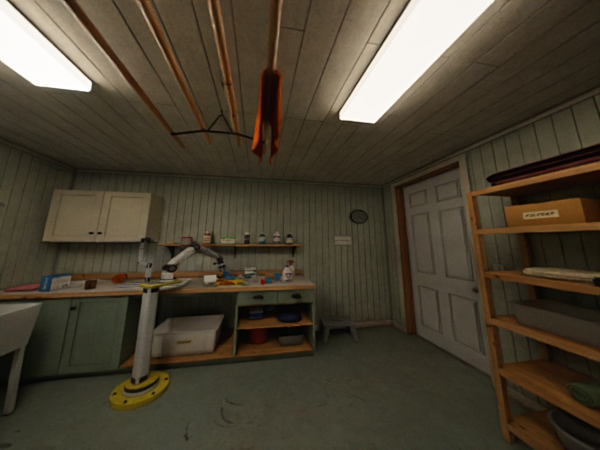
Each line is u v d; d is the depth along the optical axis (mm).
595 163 896
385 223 3058
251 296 1977
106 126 1574
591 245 1166
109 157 2154
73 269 2301
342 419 1310
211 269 2543
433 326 2292
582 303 1189
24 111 1397
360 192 3090
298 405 1421
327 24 831
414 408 1400
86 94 1233
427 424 1277
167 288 1905
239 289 1945
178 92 1213
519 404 1438
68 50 949
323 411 1372
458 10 722
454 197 2118
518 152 1513
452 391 1562
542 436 1086
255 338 2106
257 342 2102
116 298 1787
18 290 1751
